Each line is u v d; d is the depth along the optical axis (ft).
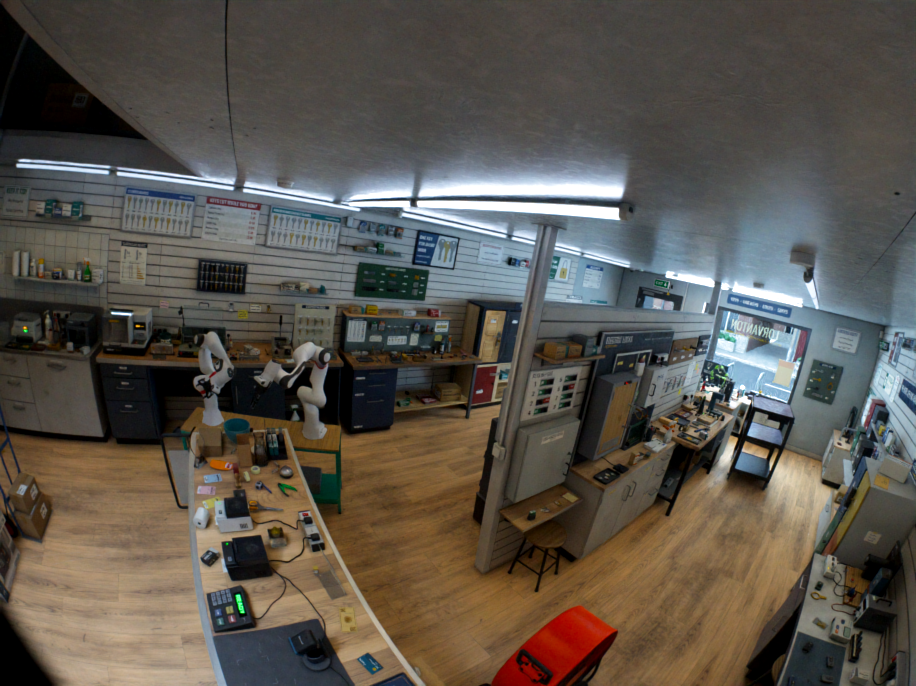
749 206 2.028
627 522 9.342
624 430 8.704
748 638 5.127
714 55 0.729
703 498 11.581
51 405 3.591
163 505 4.902
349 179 4.377
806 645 2.714
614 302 25.120
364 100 1.472
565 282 20.931
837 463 12.251
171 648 1.947
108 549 2.685
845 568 4.251
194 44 0.757
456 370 16.727
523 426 6.851
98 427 4.933
